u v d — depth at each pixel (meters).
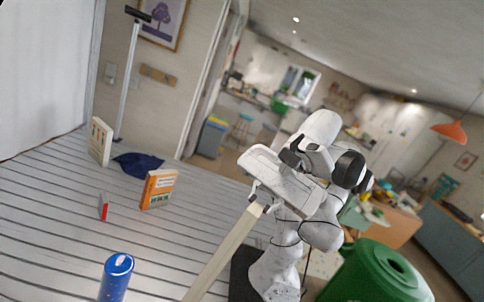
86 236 0.761
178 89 1.594
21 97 0.871
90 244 0.748
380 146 5.126
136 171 1.173
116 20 1.411
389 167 4.654
